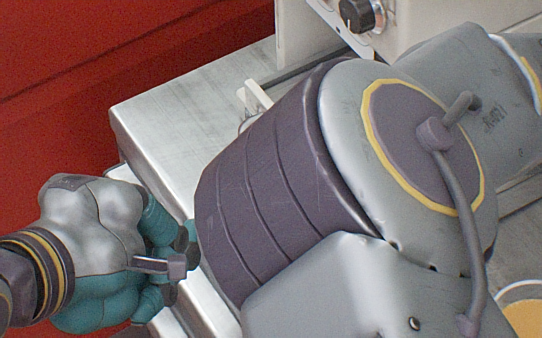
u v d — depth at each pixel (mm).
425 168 526
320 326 502
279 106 556
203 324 1421
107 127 1820
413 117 544
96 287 1141
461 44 647
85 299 1161
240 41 1858
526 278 1333
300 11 1453
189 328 1656
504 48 677
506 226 1383
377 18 1165
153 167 1495
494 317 514
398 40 1162
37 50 1652
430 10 1145
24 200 1821
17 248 1105
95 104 1777
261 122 561
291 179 524
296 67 1501
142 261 1152
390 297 486
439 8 1149
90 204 1158
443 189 526
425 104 557
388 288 488
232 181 556
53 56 1674
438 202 521
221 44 1840
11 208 1817
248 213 542
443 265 512
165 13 1735
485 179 558
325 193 511
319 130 525
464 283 516
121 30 1710
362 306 487
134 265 1158
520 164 621
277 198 529
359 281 492
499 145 609
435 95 601
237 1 1811
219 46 1841
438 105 564
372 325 481
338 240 506
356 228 508
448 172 527
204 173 588
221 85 1579
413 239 507
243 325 545
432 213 517
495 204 556
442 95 605
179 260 1124
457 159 545
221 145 1507
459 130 562
